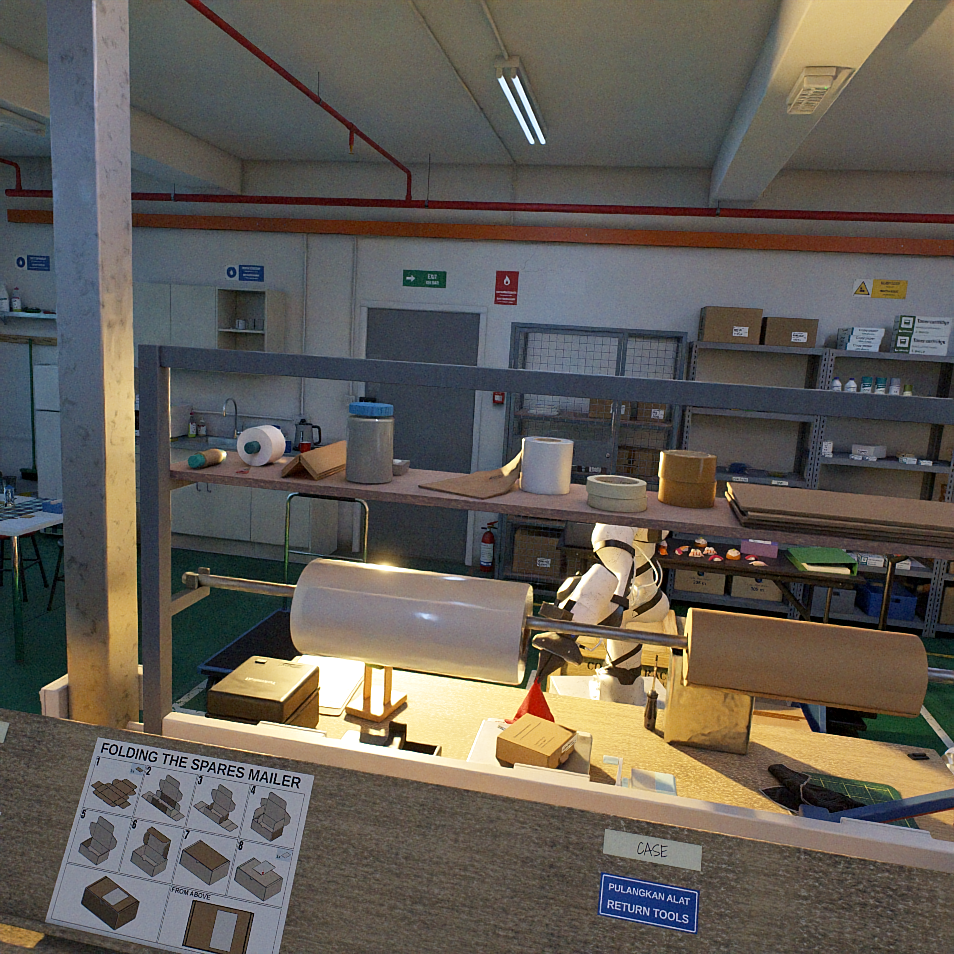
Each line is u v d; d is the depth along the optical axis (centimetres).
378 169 605.6
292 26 345.8
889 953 111.0
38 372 619.7
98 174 138.6
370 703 202.3
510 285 598.7
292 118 495.0
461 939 119.6
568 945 117.2
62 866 132.2
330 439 648.7
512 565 605.6
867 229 543.1
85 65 135.4
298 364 136.3
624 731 200.3
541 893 120.1
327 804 129.2
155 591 148.5
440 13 322.3
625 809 136.3
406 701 209.4
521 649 147.1
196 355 140.0
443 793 127.1
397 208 607.3
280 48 373.6
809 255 553.2
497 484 148.9
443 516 639.4
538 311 597.7
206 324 620.2
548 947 117.5
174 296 622.0
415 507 643.1
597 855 120.7
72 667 155.9
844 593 543.4
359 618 148.4
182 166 547.6
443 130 501.2
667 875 118.4
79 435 147.2
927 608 531.6
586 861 120.6
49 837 134.2
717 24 316.3
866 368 557.2
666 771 182.3
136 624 161.8
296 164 618.1
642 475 563.4
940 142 459.9
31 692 378.3
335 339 634.2
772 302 563.0
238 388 658.4
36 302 684.6
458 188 595.5
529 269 594.2
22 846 134.4
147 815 132.9
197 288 617.0
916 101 392.3
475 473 161.4
